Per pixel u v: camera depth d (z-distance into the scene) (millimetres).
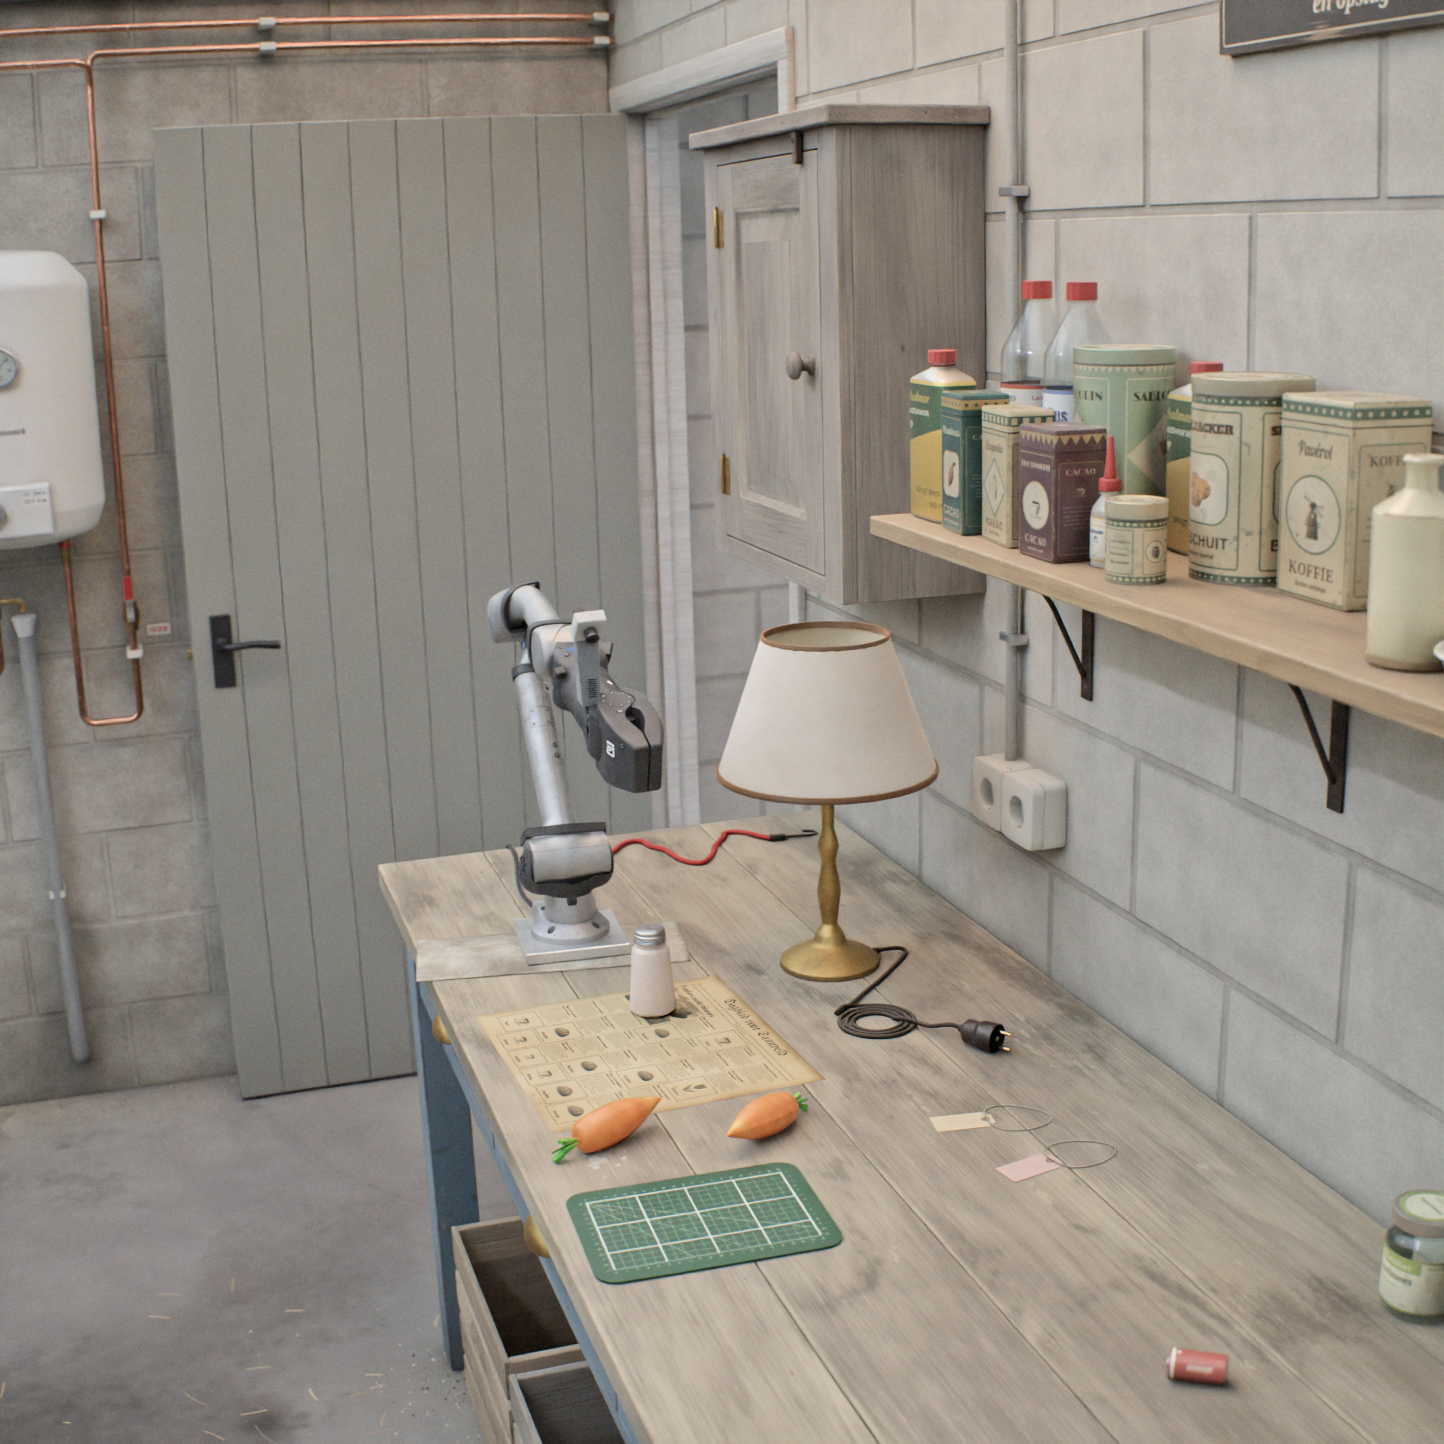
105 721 3754
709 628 4216
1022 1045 2123
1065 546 1766
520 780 3991
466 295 3711
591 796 4053
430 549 3810
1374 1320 1537
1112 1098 1981
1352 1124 1737
